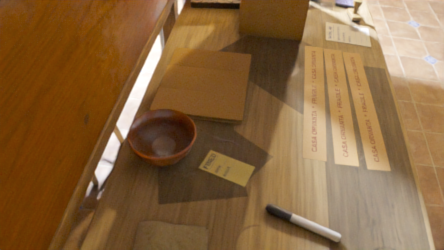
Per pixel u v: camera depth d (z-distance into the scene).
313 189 0.672
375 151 0.738
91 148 0.698
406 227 0.619
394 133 0.776
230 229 0.612
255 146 0.740
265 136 0.760
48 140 0.536
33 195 0.508
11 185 0.453
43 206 0.539
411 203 0.654
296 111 0.814
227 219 0.625
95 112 0.698
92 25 0.635
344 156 0.727
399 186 0.680
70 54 0.572
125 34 0.804
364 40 1.022
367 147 0.745
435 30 2.508
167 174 0.687
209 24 1.053
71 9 0.554
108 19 0.701
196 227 0.608
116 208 0.633
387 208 0.646
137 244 0.572
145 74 2.047
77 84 0.609
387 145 0.751
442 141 1.759
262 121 0.789
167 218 0.623
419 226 0.620
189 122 0.711
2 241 0.441
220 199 0.653
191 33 1.018
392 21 2.558
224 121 0.776
